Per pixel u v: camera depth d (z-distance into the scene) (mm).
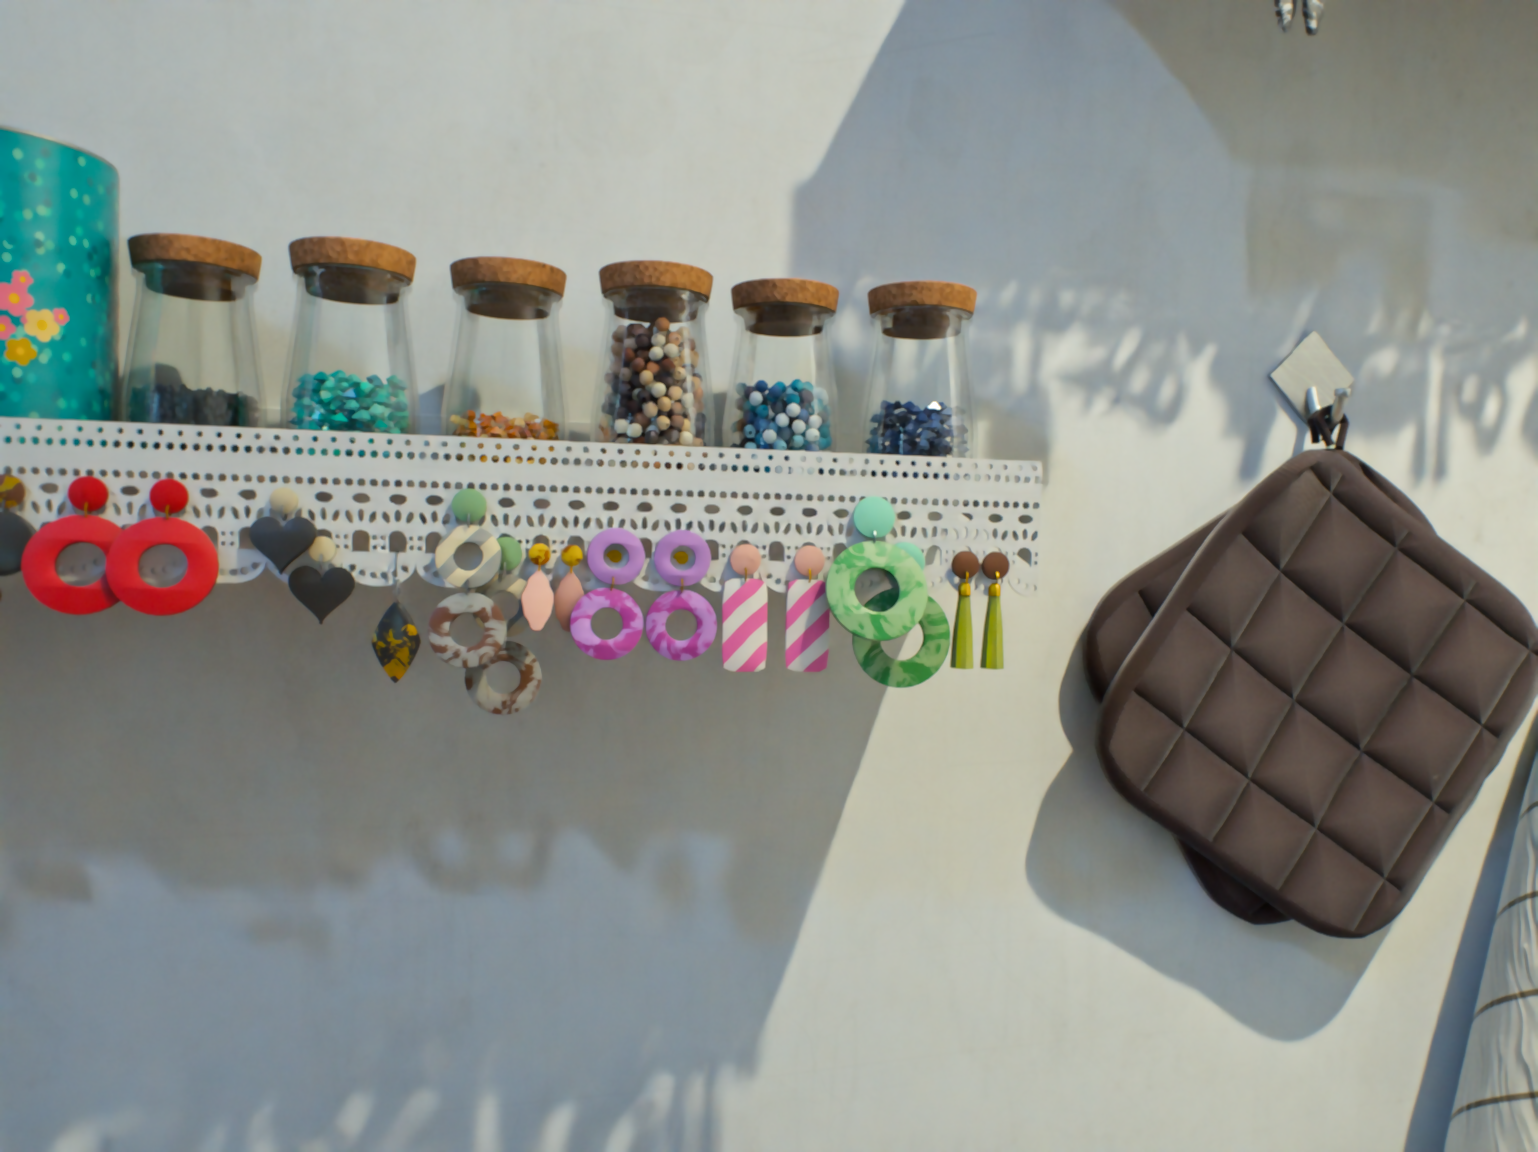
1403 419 591
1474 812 609
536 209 504
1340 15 575
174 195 476
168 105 474
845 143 529
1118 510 563
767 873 536
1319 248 578
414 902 506
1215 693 548
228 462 391
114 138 470
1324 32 573
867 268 533
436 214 496
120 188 472
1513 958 568
